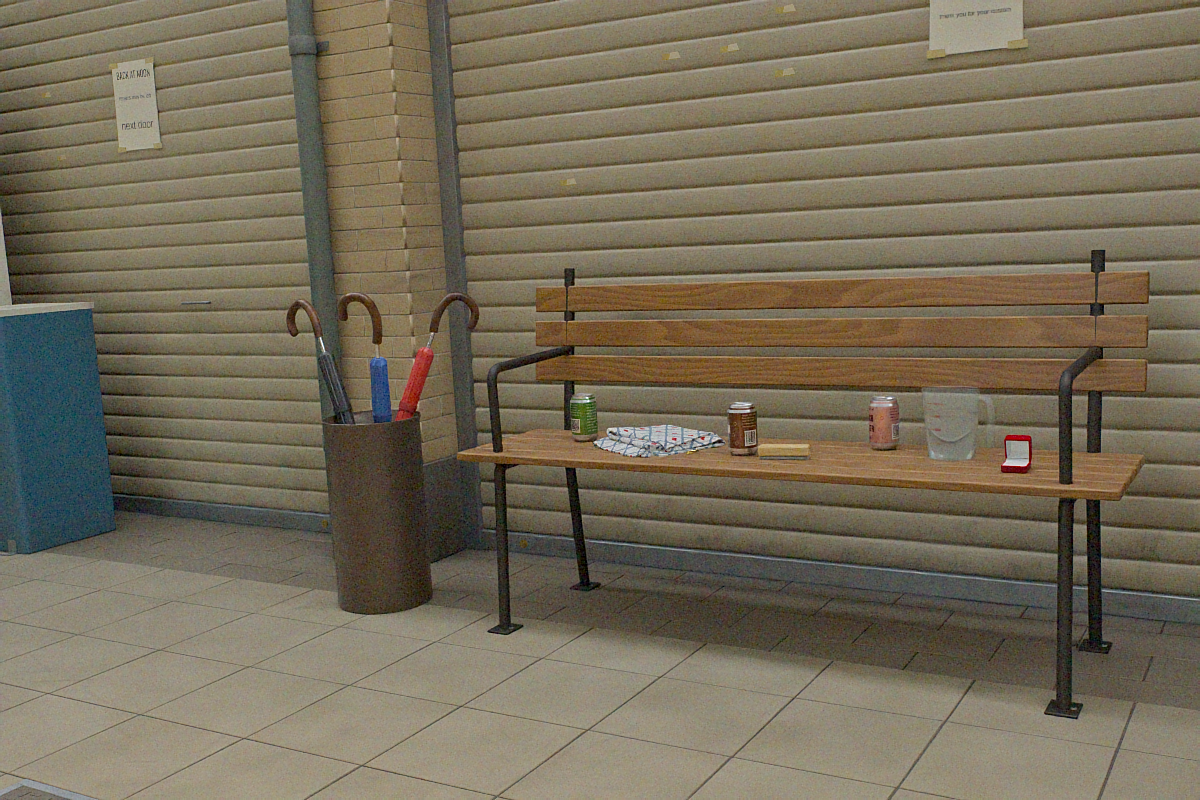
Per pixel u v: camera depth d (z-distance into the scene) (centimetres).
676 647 280.6
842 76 300.3
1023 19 277.6
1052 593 292.0
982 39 282.2
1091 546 259.8
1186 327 270.6
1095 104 272.6
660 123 326.8
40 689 275.1
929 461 256.5
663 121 326.3
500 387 366.2
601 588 330.1
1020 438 242.9
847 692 248.7
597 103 335.5
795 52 305.5
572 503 324.9
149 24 417.5
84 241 451.0
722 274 325.0
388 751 231.8
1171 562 279.7
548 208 348.3
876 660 265.8
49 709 262.5
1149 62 266.0
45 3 442.3
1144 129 268.5
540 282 353.7
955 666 259.9
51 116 449.8
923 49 289.6
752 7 309.2
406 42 349.1
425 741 235.5
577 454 285.9
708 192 322.9
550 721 242.0
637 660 273.5
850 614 297.6
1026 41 277.4
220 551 392.6
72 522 415.6
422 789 215.0
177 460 444.0
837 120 302.6
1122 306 276.1
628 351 342.2
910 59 291.4
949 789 204.6
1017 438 243.1
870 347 306.9
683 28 319.4
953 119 288.5
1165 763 210.0
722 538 336.0
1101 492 223.1
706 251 325.7
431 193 360.7
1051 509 290.6
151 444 449.1
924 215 295.3
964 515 302.1
